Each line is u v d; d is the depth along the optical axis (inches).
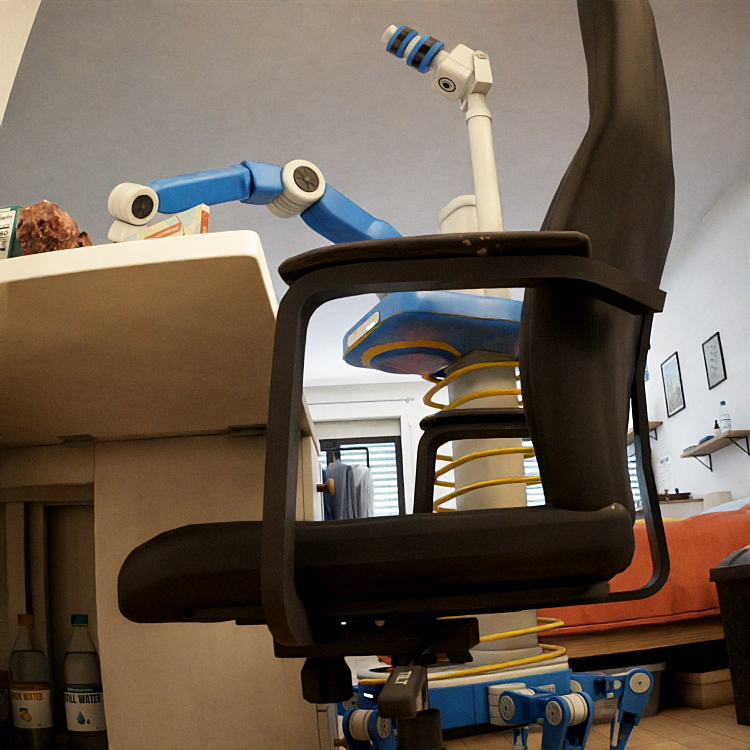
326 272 22.93
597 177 24.00
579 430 23.52
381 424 295.93
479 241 21.99
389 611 25.13
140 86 105.69
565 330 23.78
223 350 32.10
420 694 32.14
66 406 37.84
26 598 50.92
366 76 112.89
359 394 292.77
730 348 163.95
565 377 23.60
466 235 22.04
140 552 25.45
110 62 97.78
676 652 117.67
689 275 182.21
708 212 166.90
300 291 23.03
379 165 141.93
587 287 22.96
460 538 23.74
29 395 35.06
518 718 48.07
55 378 32.99
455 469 62.32
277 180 52.24
